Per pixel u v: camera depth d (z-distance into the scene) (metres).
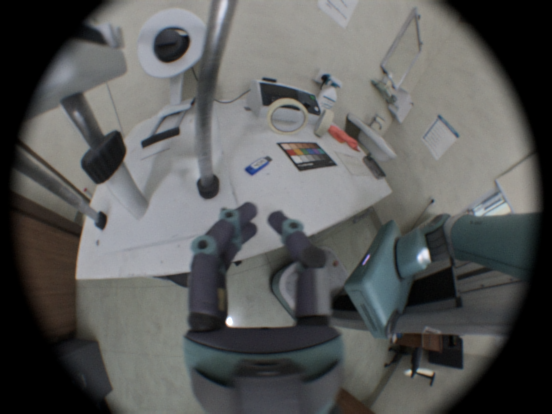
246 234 0.103
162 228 0.117
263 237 0.164
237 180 0.197
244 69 0.292
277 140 0.283
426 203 0.657
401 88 0.327
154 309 0.387
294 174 0.237
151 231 0.108
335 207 0.225
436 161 0.428
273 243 0.164
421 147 0.561
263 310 0.687
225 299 0.060
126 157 0.132
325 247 0.771
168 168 0.158
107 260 0.052
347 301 0.483
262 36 0.147
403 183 0.932
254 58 0.250
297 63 0.307
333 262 0.728
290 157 0.257
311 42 0.184
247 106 0.376
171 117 0.239
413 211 0.846
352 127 0.811
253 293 0.737
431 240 0.124
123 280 0.341
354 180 0.297
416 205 0.798
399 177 0.968
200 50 0.084
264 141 0.268
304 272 0.067
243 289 0.735
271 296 0.755
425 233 0.152
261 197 0.193
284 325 0.648
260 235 0.164
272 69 0.325
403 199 0.968
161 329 0.314
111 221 0.075
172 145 0.184
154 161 0.155
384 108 0.611
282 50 0.230
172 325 0.387
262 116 0.327
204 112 0.070
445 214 0.096
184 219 0.133
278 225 0.101
